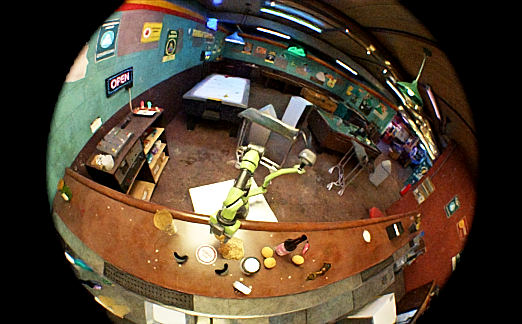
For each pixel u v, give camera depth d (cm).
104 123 78.1
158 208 56.0
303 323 51.4
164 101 210.2
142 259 38.4
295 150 326.2
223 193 97.9
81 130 45.1
